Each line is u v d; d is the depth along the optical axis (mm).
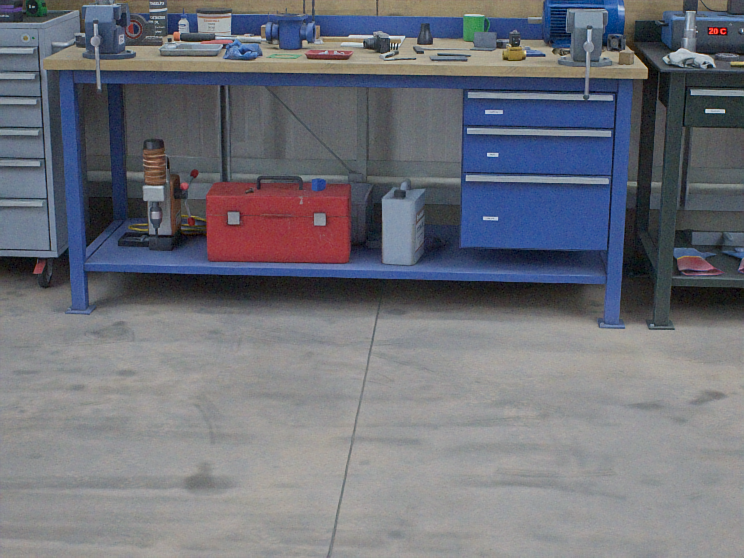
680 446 3754
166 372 4279
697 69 4432
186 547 3175
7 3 4844
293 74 4563
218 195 4763
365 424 3891
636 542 3214
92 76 4607
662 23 4880
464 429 3861
